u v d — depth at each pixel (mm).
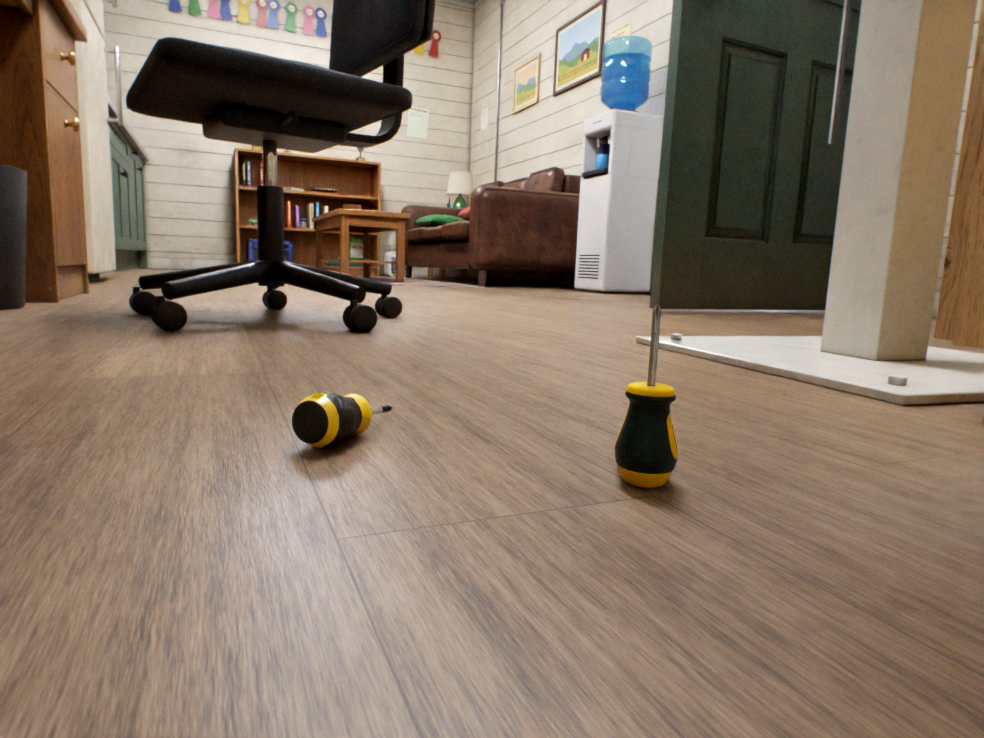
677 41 1879
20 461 377
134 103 1228
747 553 289
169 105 1180
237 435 449
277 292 1536
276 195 1254
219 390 597
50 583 240
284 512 316
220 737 167
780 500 359
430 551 279
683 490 370
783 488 380
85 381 615
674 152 1926
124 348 837
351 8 1388
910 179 869
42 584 239
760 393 685
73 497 325
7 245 1276
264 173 1253
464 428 491
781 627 229
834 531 318
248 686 187
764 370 828
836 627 230
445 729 172
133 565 256
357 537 290
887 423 563
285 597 237
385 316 1459
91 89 2480
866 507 353
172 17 5012
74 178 1735
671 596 248
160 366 713
